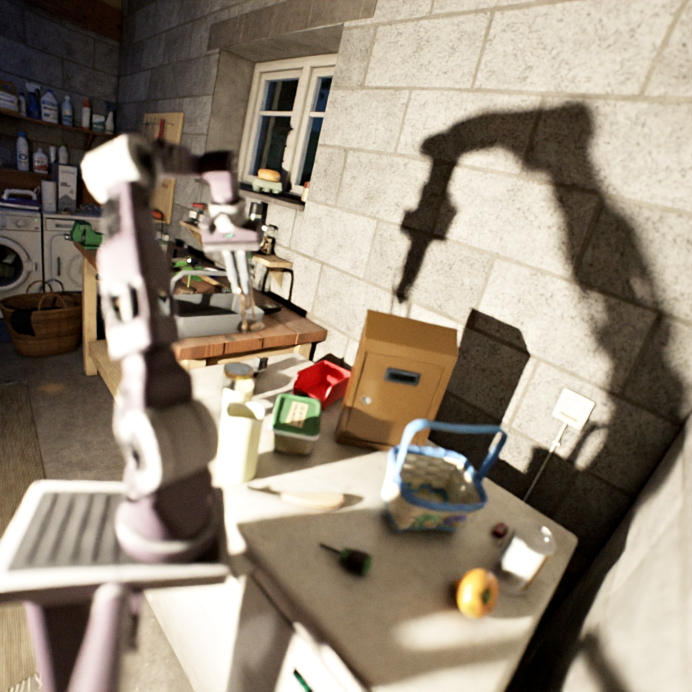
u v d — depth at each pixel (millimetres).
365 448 959
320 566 616
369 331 855
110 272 407
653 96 778
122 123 3089
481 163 1078
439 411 1284
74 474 1649
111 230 422
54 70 2773
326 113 1463
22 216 2575
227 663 787
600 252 898
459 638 540
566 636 711
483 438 1181
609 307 900
